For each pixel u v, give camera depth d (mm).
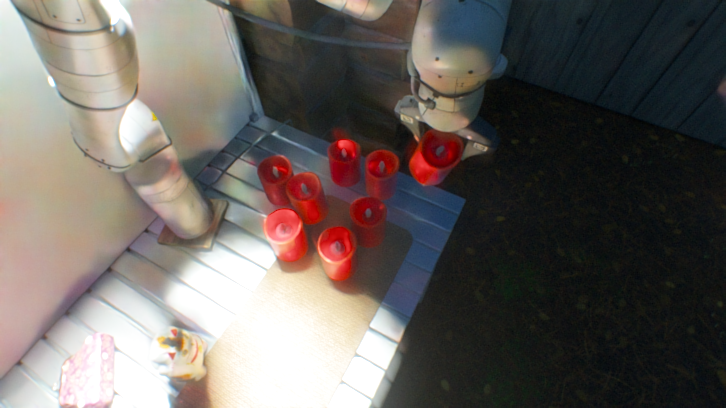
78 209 676
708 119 1743
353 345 687
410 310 724
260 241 827
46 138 582
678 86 1708
